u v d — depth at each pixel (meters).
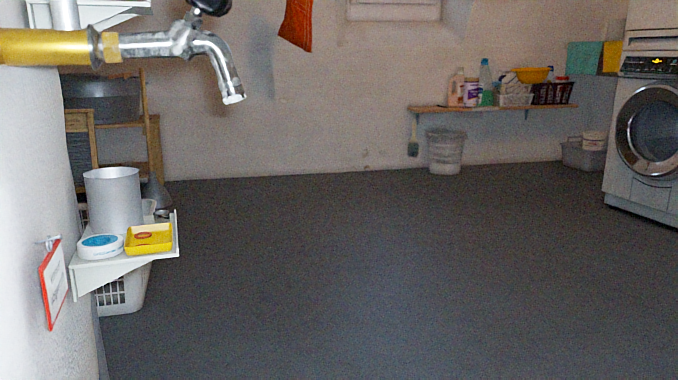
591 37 3.918
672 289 1.952
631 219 2.731
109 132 3.358
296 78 3.544
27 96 0.540
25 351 0.475
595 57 3.439
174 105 3.422
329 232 2.548
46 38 0.456
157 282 2.014
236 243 2.409
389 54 3.635
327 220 2.724
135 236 0.720
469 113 3.877
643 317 1.751
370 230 2.574
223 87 0.517
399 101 3.745
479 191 3.263
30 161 0.531
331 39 3.516
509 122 3.969
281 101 3.558
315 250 2.323
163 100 3.399
